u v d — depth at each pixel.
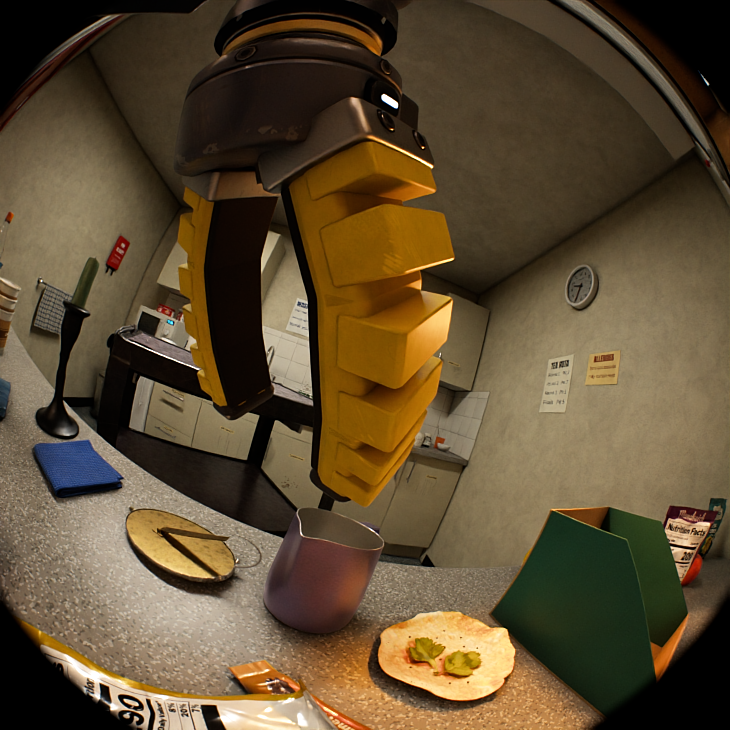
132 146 1.159
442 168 1.289
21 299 0.628
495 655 0.107
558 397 1.180
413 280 0.053
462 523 1.549
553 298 1.433
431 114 0.929
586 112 0.466
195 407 1.706
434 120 0.963
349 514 1.749
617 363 0.826
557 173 0.929
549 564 0.169
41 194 0.452
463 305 2.276
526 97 0.593
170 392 1.691
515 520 1.109
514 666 0.083
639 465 0.545
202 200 0.054
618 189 0.737
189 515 0.250
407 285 0.051
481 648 0.124
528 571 0.188
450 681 0.081
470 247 1.954
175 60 0.463
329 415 0.055
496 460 1.523
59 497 0.103
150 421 1.642
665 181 0.402
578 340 1.135
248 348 0.089
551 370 1.302
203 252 0.063
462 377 2.209
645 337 0.675
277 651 0.104
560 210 1.162
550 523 0.202
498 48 0.391
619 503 0.561
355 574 0.158
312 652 0.114
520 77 0.498
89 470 0.177
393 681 0.088
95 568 0.074
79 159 0.655
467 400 2.210
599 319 0.997
